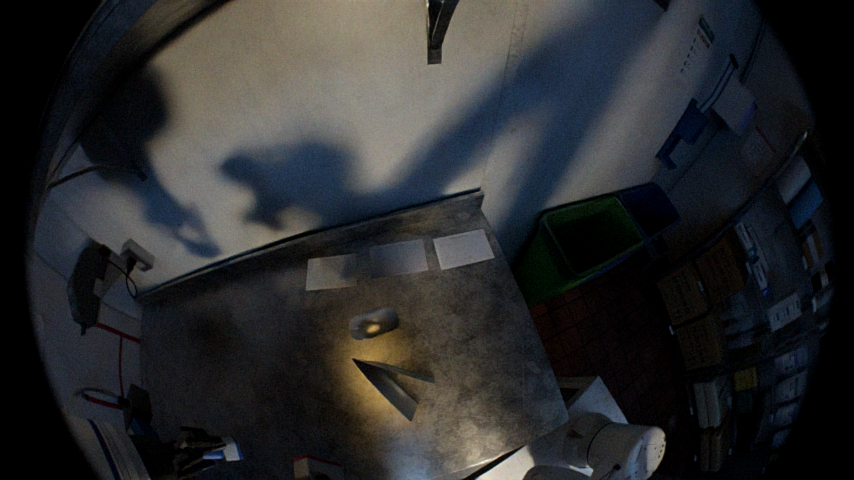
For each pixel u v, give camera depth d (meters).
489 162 0.553
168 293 0.483
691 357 0.867
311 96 0.295
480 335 0.494
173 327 0.447
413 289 0.548
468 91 0.372
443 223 0.639
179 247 0.406
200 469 0.108
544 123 0.480
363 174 0.475
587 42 0.292
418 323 0.509
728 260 0.621
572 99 0.426
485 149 0.514
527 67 0.343
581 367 1.191
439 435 0.386
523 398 0.419
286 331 0.488
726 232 0.674
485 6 0.232
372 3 0.201
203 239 0.431
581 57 0.325
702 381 0.729
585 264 1.198
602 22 0.244
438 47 0.282
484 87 0.371
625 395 1.043
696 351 0.829
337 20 0.208
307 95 0.291
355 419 0.398
